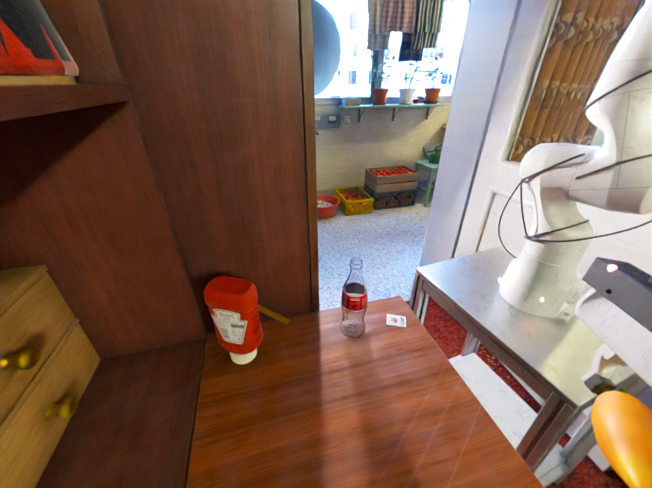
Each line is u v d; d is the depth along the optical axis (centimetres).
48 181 37.4
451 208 162.5
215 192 45.6
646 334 25.5
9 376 34.6
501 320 68.3
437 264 89.2
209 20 35.4
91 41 32.2
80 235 41.6
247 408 44.8
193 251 49.5
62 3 30.3
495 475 37.2
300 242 54.3
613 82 50.4
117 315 49.4
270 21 37.0
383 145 320.4
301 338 56.9
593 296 30.8
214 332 58.3
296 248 54.7
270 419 43.3
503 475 37.2
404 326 59.5
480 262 90.2
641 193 49.0
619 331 27.5
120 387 48.0
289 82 40.9
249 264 53.7
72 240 41.7
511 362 62.0
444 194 166.9
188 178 43.5
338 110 289.4
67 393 43.3
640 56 47.3
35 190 37.5
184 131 40.4
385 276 201.0
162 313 51.6
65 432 41.9
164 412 44.3
